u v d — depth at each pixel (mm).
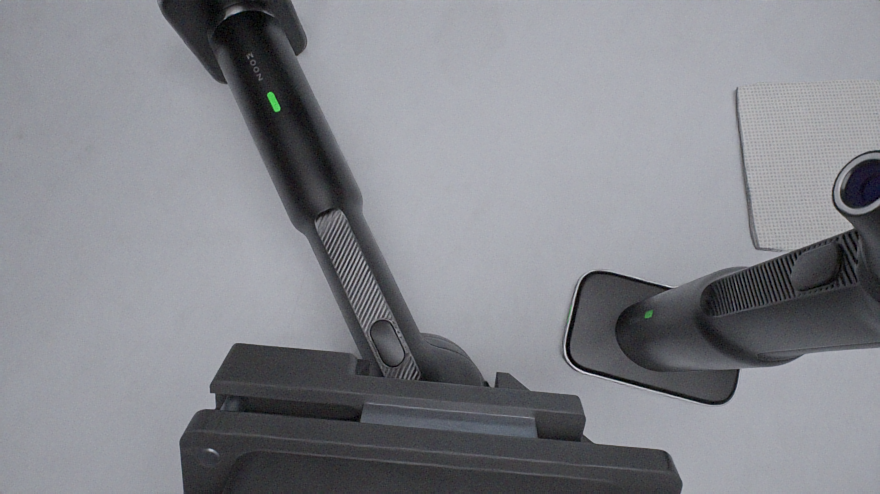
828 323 127
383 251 268
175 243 268
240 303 264
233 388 149
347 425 139
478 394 153
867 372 261
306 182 218
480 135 278
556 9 290
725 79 285
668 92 283
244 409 151
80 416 254
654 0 292
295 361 158
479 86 283
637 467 135
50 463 251
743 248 270
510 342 262
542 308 264
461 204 273
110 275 265
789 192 270
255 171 274
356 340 217
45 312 262
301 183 219
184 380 258
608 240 270
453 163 276
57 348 259
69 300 263
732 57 287
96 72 282
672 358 211
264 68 227
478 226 271
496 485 132
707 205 274
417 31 288
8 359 258
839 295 117
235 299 264
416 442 136
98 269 266
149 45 285
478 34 288
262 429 135
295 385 149
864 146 274
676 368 224
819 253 124
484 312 264
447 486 130
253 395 150
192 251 268
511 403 151
